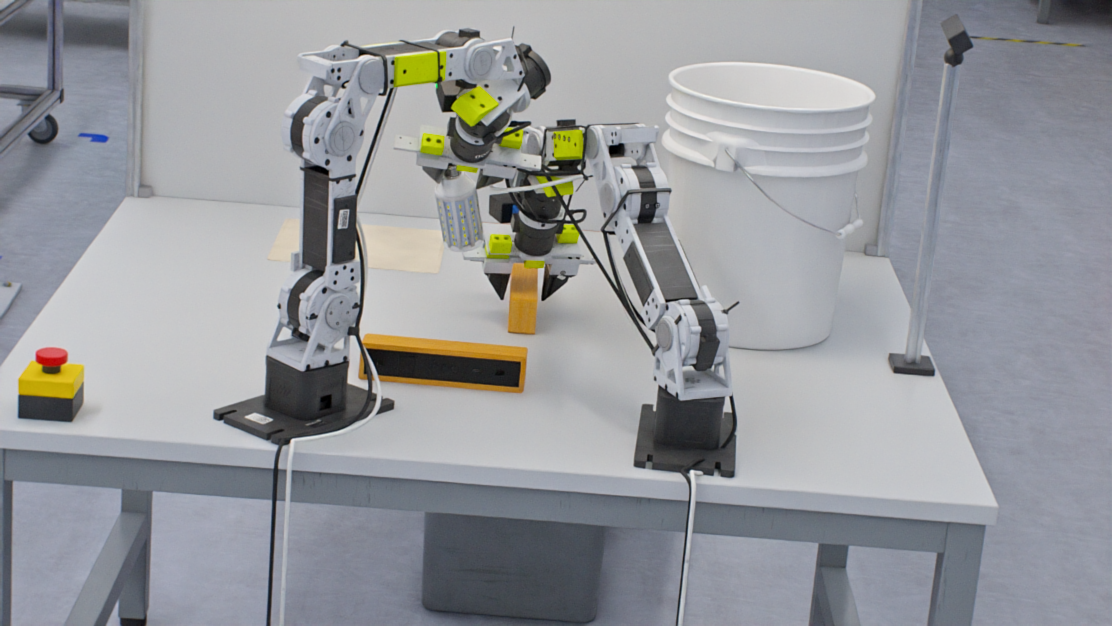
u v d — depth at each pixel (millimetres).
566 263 3349
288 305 2877
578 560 4147
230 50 3771
